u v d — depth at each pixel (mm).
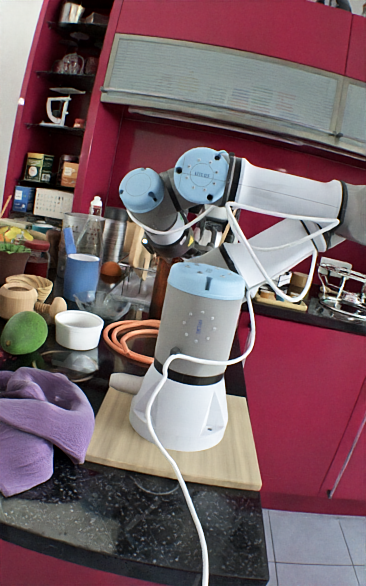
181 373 448
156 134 1736
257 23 1273
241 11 1266
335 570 1215
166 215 572
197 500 386
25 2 1619
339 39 1260
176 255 684
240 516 371
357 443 1378
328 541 1373
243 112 1320
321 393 1341
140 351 739
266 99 1572
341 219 435
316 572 1205
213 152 417
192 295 428
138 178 539
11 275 938
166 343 453
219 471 424
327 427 1369
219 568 299
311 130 1665
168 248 653
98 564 298
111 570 299
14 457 352
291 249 542
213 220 1449
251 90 1646
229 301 434
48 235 1174
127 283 1093
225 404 489
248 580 291
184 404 448
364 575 1185
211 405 468
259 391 1354
